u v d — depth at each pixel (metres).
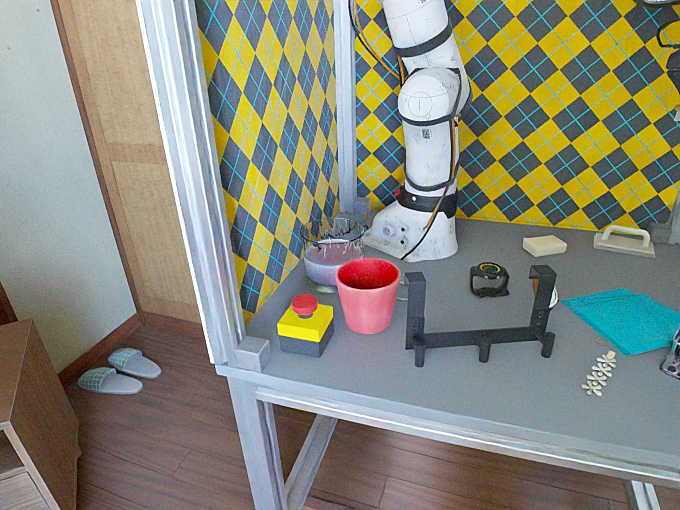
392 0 0.757
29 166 1.360
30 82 1.323
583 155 0.982
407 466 1.268
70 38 1.376
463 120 1.028
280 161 0.797
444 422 0.568
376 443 1.344
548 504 1.145
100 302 1.708
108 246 1.712
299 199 0.906
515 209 1.086
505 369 0.628
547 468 1.243
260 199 0.739
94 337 1.699
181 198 0.530
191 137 0.487
